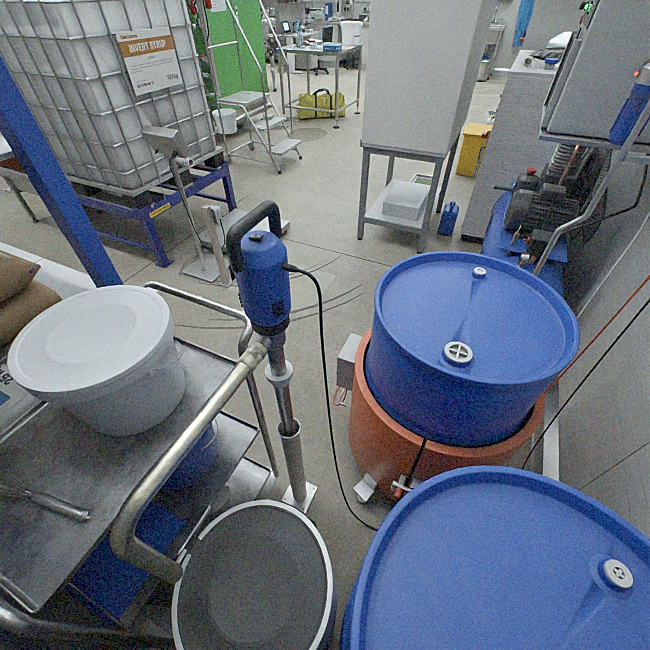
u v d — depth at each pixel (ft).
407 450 3.612
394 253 9.446
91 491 2.262
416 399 3.257
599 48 3.772
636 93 3.493
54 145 7.856
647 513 2.954
